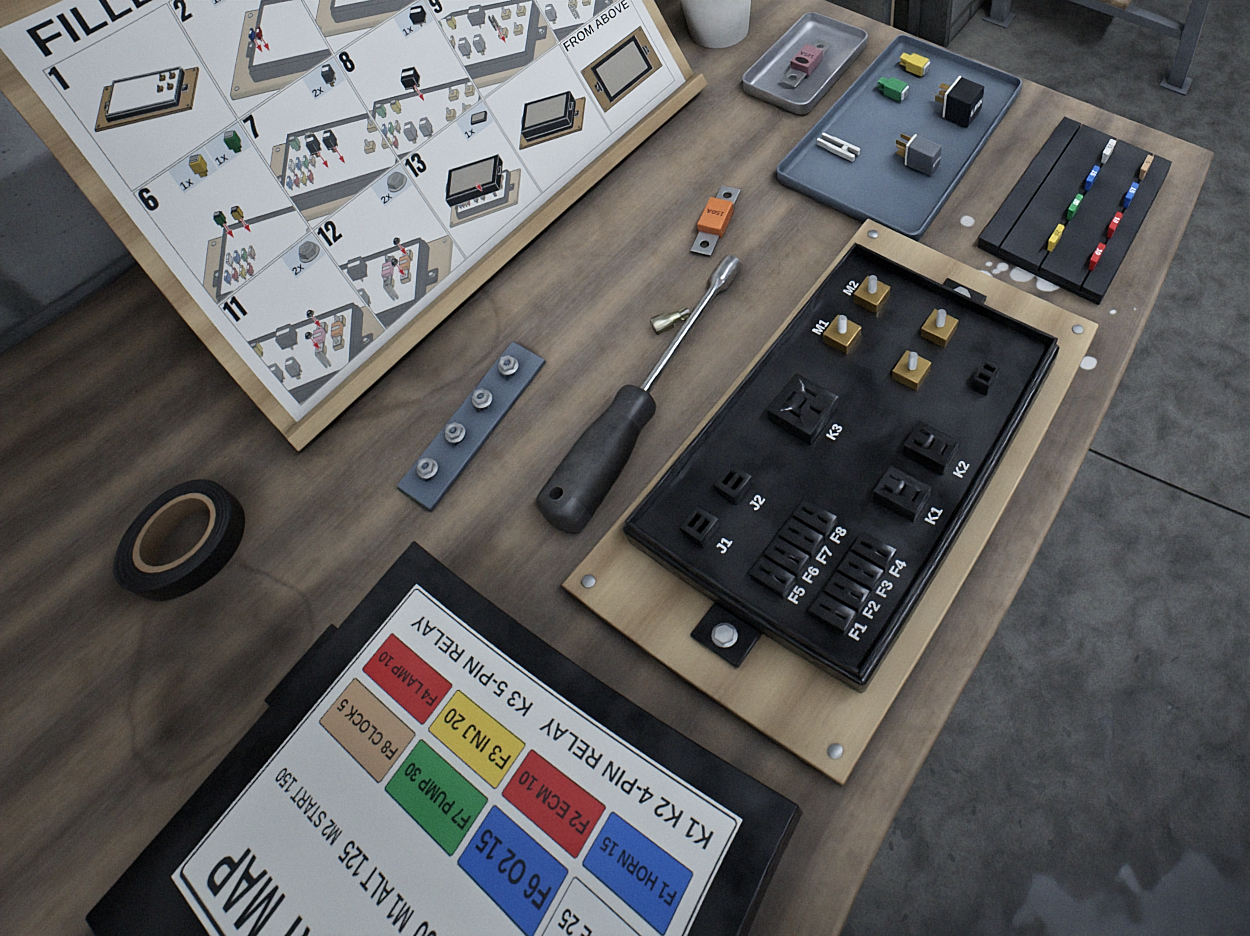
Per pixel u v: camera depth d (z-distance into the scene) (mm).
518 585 421
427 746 317
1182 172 727
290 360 470
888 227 655
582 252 627
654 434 514
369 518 438
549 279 604
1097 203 680
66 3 397
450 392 519
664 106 731
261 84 485
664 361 544
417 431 491
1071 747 980
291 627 381
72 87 395
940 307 569
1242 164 1951
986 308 559
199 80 453
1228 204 1849
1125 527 1263
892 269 589
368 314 519
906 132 751
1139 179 704
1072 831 895
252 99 479
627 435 490
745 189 691
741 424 491
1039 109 785
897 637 402
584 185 660
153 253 417
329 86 523
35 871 312
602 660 394
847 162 719
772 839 303
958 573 443
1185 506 1290
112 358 492
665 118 730
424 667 343
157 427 459
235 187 462
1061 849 879
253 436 466
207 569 391
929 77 810
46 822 322
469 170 597
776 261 635
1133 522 1270
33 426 451
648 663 396
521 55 644
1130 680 1057
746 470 466
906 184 702
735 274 613
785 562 414
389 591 370
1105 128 768
